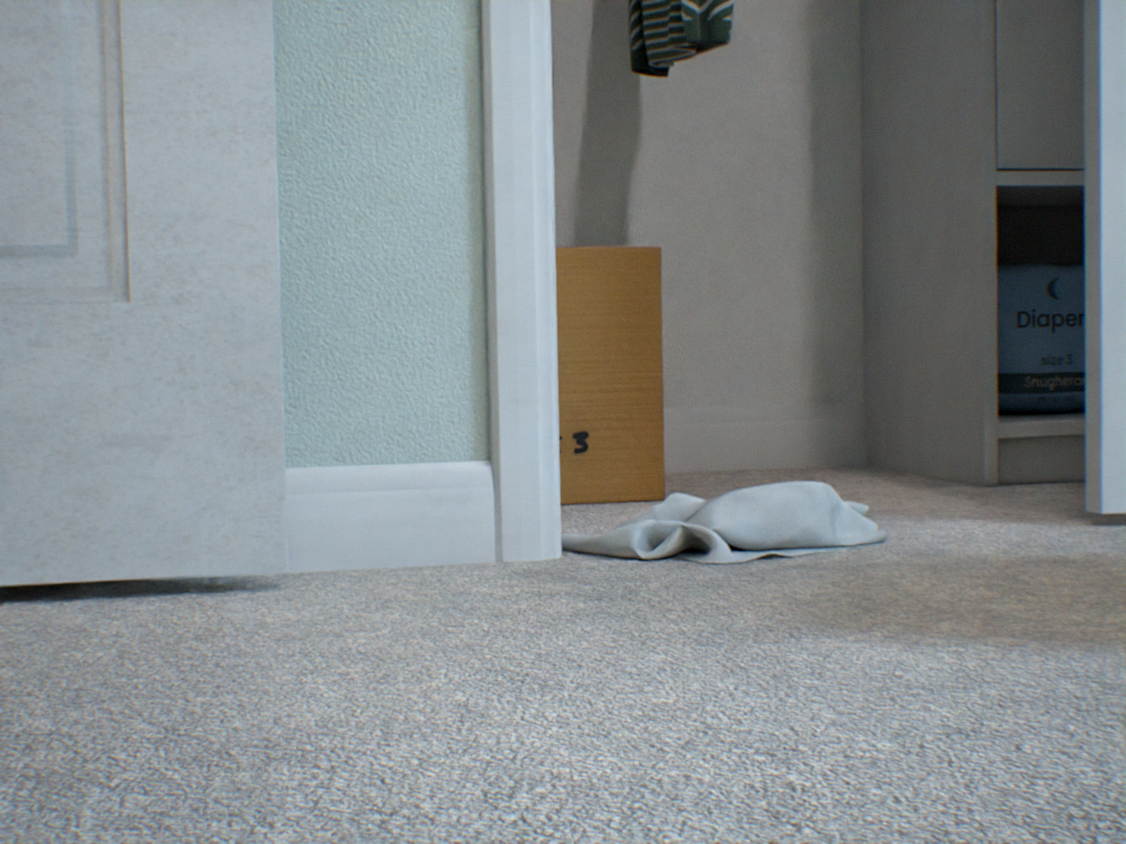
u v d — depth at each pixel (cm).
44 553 137.6
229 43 139.0
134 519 139.0
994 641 114.1
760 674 105.0
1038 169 217.0
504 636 119.5
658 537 157.9
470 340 156.7
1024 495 205.8
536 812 76.3
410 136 154.7
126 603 137.4
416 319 155.5
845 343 252.3
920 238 232.6
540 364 157.1
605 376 205.3
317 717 95.8
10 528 136.9
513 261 155.7
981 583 138.9
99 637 122.3
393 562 154.7
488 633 120.8
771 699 98.0
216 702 100.2
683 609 129.3
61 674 109.3
